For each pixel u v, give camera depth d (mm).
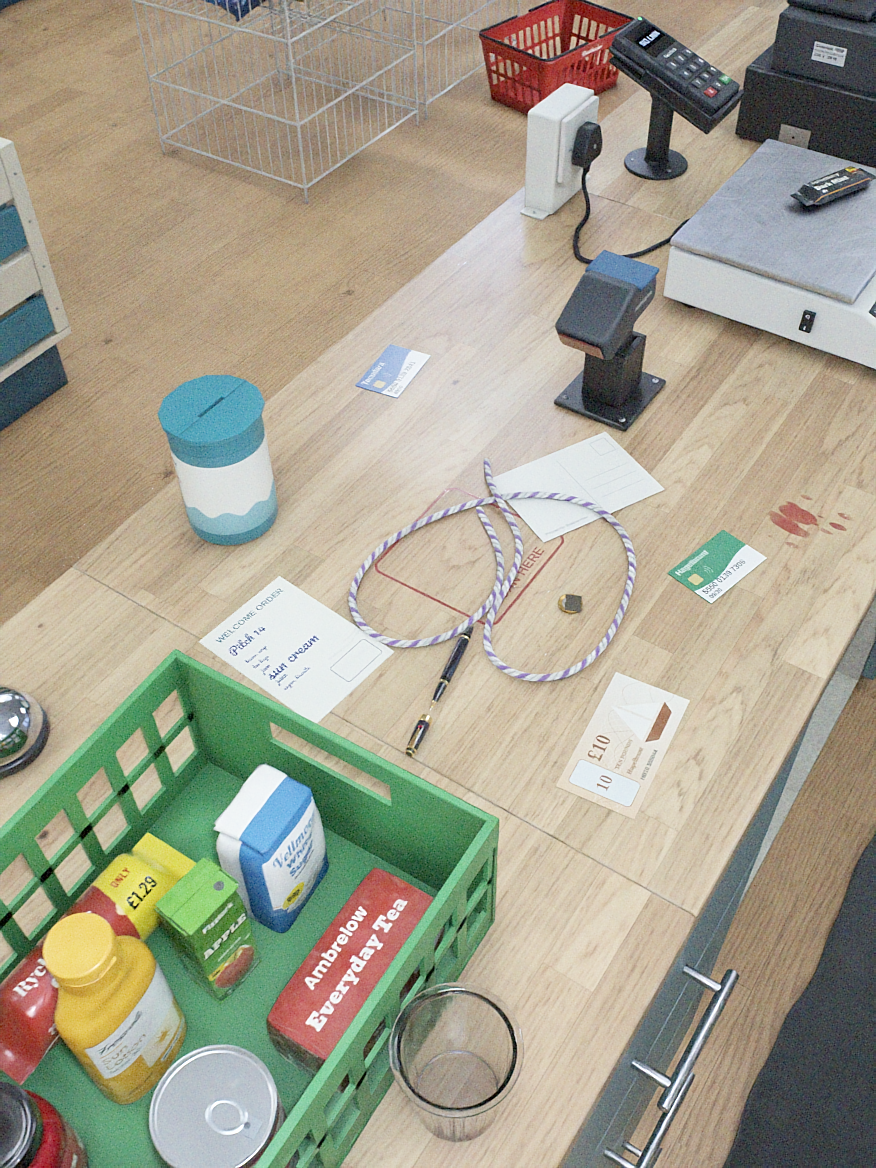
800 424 1238
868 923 1814
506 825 917
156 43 4108
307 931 853
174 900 742
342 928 789
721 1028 1716
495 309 1389
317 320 2943
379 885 810
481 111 3702
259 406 1053
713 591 1078
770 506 1154
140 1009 711
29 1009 759
